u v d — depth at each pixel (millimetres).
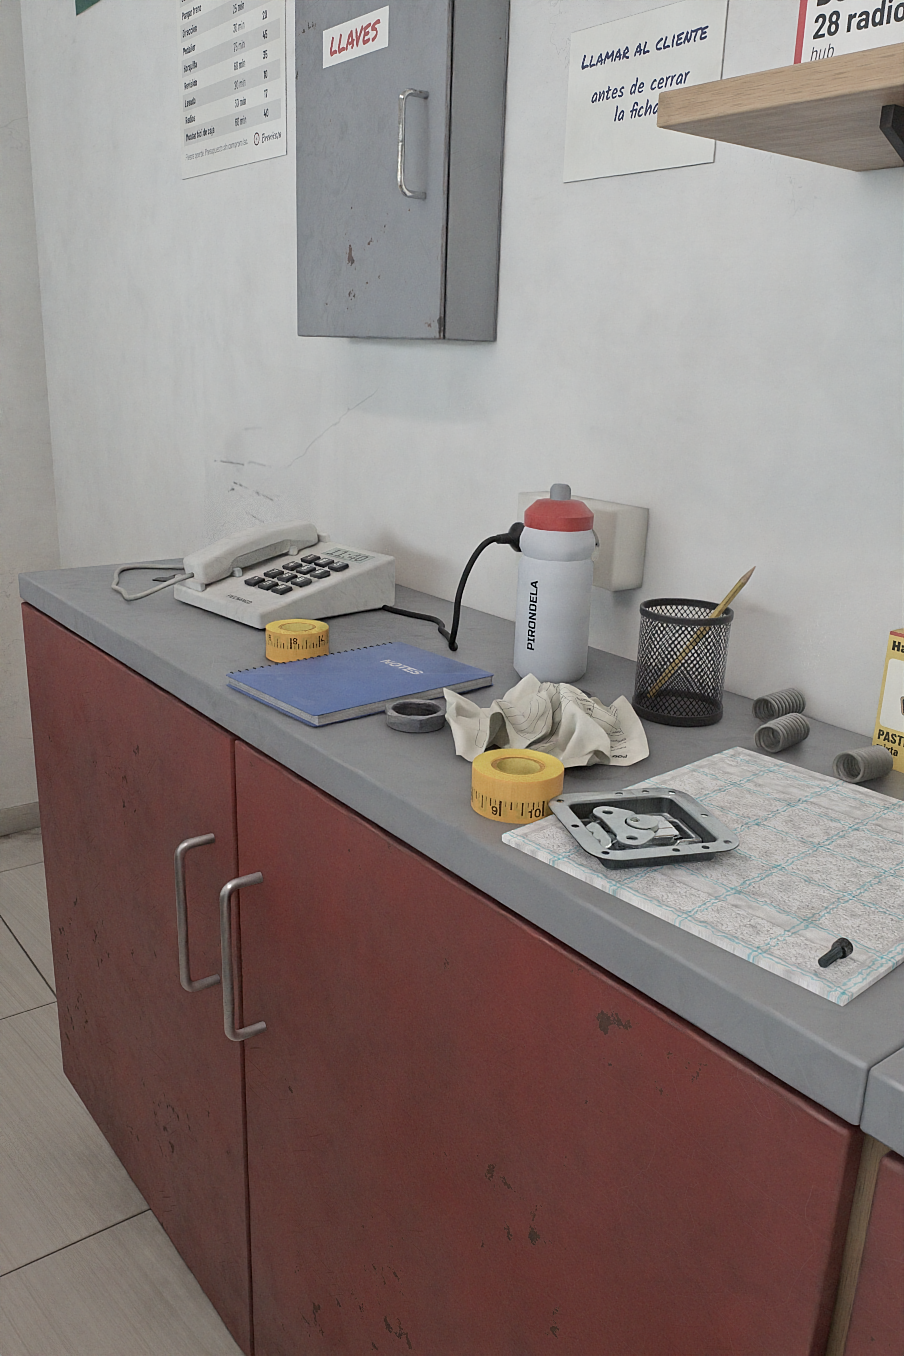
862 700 944
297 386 1623
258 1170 1114
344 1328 1006
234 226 1701
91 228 2168
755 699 1036
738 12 934
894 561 900
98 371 2256
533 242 1178
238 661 1098
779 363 957
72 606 1309
